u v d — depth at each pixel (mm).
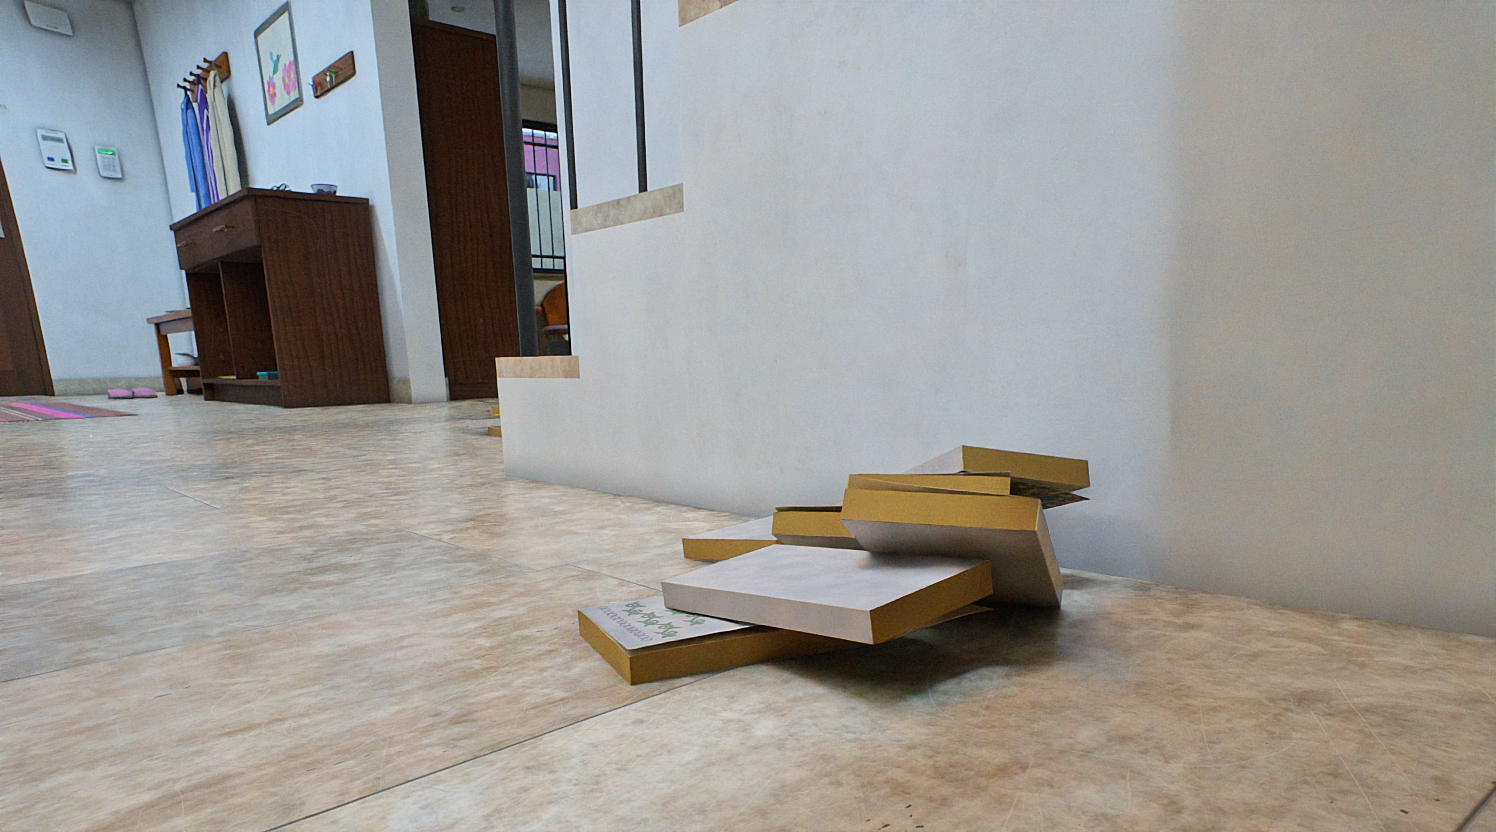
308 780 407
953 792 377
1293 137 581
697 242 997
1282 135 584
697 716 460
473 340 3981
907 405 822
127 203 5886
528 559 826
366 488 1317
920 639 569
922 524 507
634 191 2450
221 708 496
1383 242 557
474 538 930
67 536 1015
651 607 588
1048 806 364
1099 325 684
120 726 477
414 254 3661
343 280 3672
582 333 1191
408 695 503
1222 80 604
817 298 881
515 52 1266
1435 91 536
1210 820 352
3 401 5036
